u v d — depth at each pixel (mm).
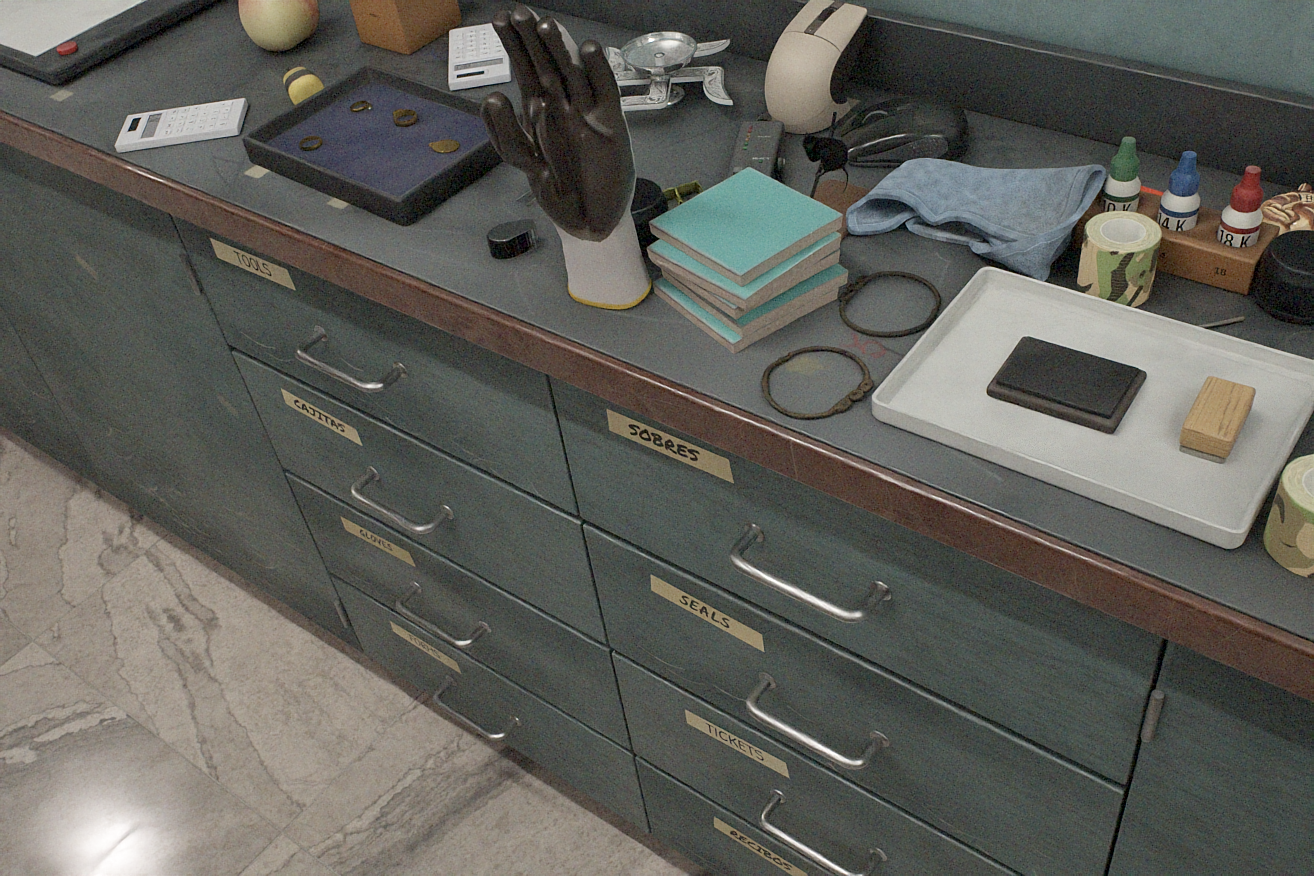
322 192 1156
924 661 961
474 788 1734
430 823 1703
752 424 874
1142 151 1056
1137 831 928
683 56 1185
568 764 1560
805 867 1321
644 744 1380
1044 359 861
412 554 1451
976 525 795
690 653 1184
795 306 937
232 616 2009
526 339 981
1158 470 795
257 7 1329
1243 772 819
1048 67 1060
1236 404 795
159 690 1919
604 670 1325
